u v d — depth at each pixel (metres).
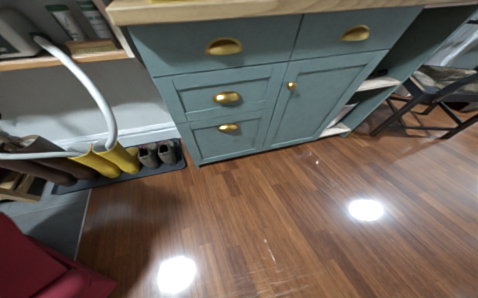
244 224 0.801
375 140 1.187
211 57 0.438
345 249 0.718
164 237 0.768
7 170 0.887
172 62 0.423
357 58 0.572
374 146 1.146
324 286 0.634
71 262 0.628
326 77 0.622
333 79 0.641
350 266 0.676
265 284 0.642
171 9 0.296
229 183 0.963
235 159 1.091
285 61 0.515
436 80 1.003
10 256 0.314
